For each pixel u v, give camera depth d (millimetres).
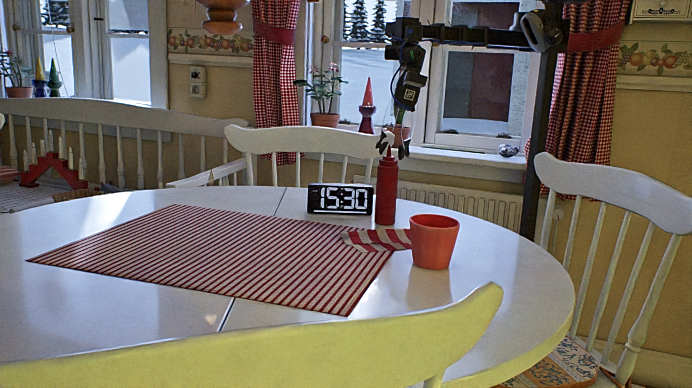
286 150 2058
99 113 2784
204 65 2683
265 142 2045
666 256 1268
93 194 2495
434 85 2360
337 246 1290
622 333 2212
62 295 973
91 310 922
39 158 2808
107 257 1153
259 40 2456
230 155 2725
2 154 3300
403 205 1697
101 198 1612
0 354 781
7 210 2446
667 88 1990
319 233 1378
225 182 2586
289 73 2415
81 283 1026
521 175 2223
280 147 2054
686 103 1987
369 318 546
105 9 3037
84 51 2999
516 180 2234
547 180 1675
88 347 809
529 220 1862
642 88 2019
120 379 467
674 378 2157
